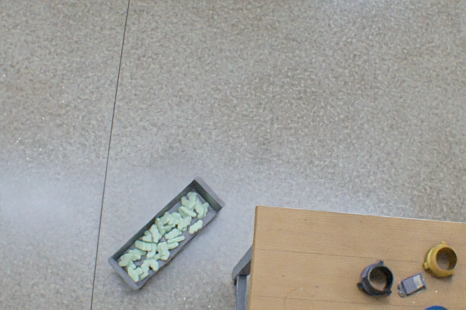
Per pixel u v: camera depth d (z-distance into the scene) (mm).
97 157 2617
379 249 1710
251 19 2826
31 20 2733
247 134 2699
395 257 1708
